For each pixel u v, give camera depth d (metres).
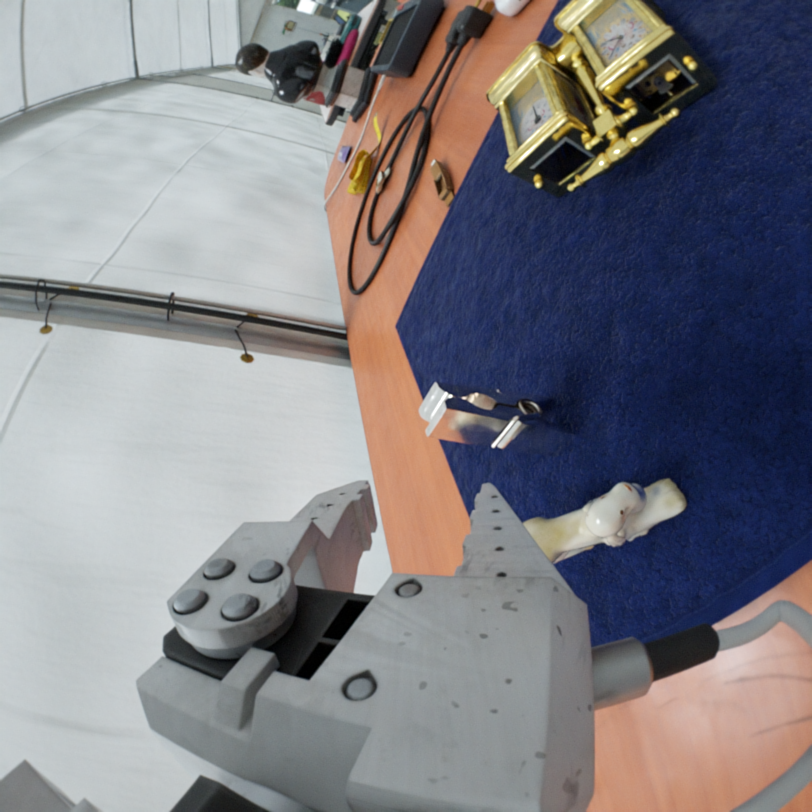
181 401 0.430
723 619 0.108
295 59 0.655
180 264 0.608
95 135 0.910
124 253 0.568
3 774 0.099
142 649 0.245
